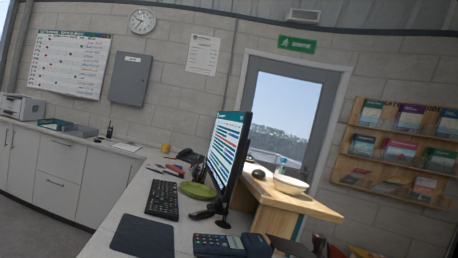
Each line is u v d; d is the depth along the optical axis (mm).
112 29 2337
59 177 2054
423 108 1520
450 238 1527
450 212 1523
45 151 2090
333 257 1527
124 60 2215
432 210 1551
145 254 562
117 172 1881
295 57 1792
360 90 1644
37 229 1903
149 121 2254
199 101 2098
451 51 1493
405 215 1596
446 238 1535
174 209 836
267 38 1867
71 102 2508
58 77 2532
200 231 732
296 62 1782
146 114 2261
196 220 816
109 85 2368
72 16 2476
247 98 1955
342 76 1674
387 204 1622
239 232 751
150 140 2257
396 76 1578
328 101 1719
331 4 1721
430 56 1525
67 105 2524
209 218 846
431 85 1528
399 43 1569
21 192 2204
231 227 785
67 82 2499
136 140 2283
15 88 2701
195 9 2061
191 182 1221
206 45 2051
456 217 1514
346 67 1657
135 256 551
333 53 1693
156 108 2228
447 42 1497
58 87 2535
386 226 1630
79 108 2480
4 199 2271
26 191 2182
